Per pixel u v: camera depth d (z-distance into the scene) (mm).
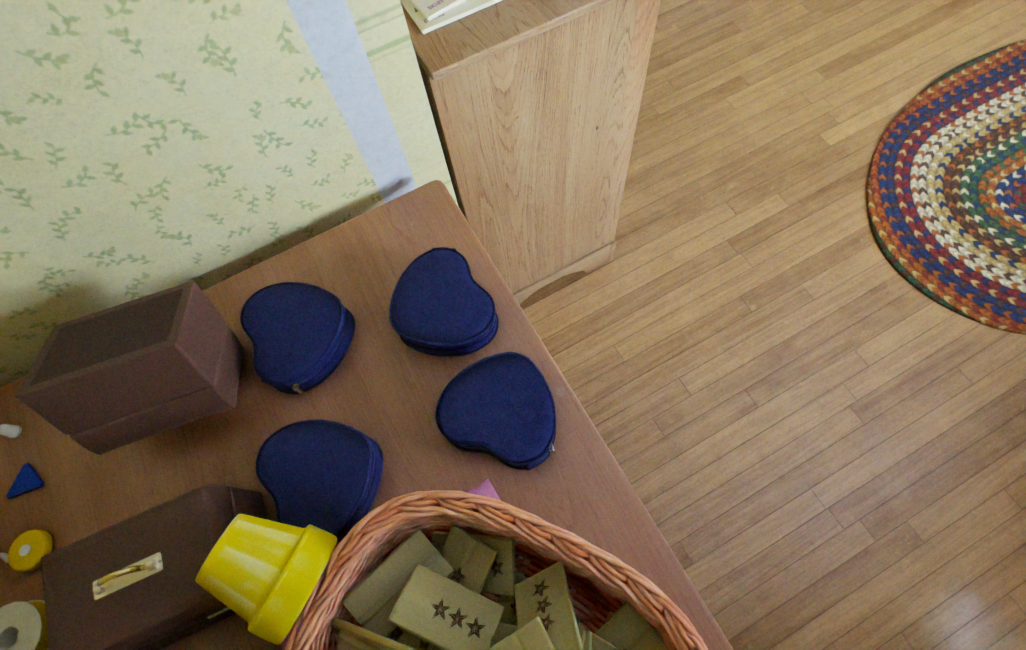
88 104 564
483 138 925
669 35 2001
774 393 1470
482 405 669
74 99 554
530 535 519
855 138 1781
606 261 1632
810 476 1383
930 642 1234
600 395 1491
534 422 657
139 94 581
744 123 1827
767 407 1456
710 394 1477
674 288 1605
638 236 1679
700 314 1569
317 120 719
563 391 722
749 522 1349
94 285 757
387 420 719
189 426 729
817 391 1466
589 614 604
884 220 1649
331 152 774
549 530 518
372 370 747
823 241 1640
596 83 955
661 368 1512
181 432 727
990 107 1793
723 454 1415
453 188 1064
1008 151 1723
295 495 638
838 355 1502
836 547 1318
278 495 641
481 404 669
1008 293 1539
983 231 1618
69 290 743
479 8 779
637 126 1845
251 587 488
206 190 722
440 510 531
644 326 1563
